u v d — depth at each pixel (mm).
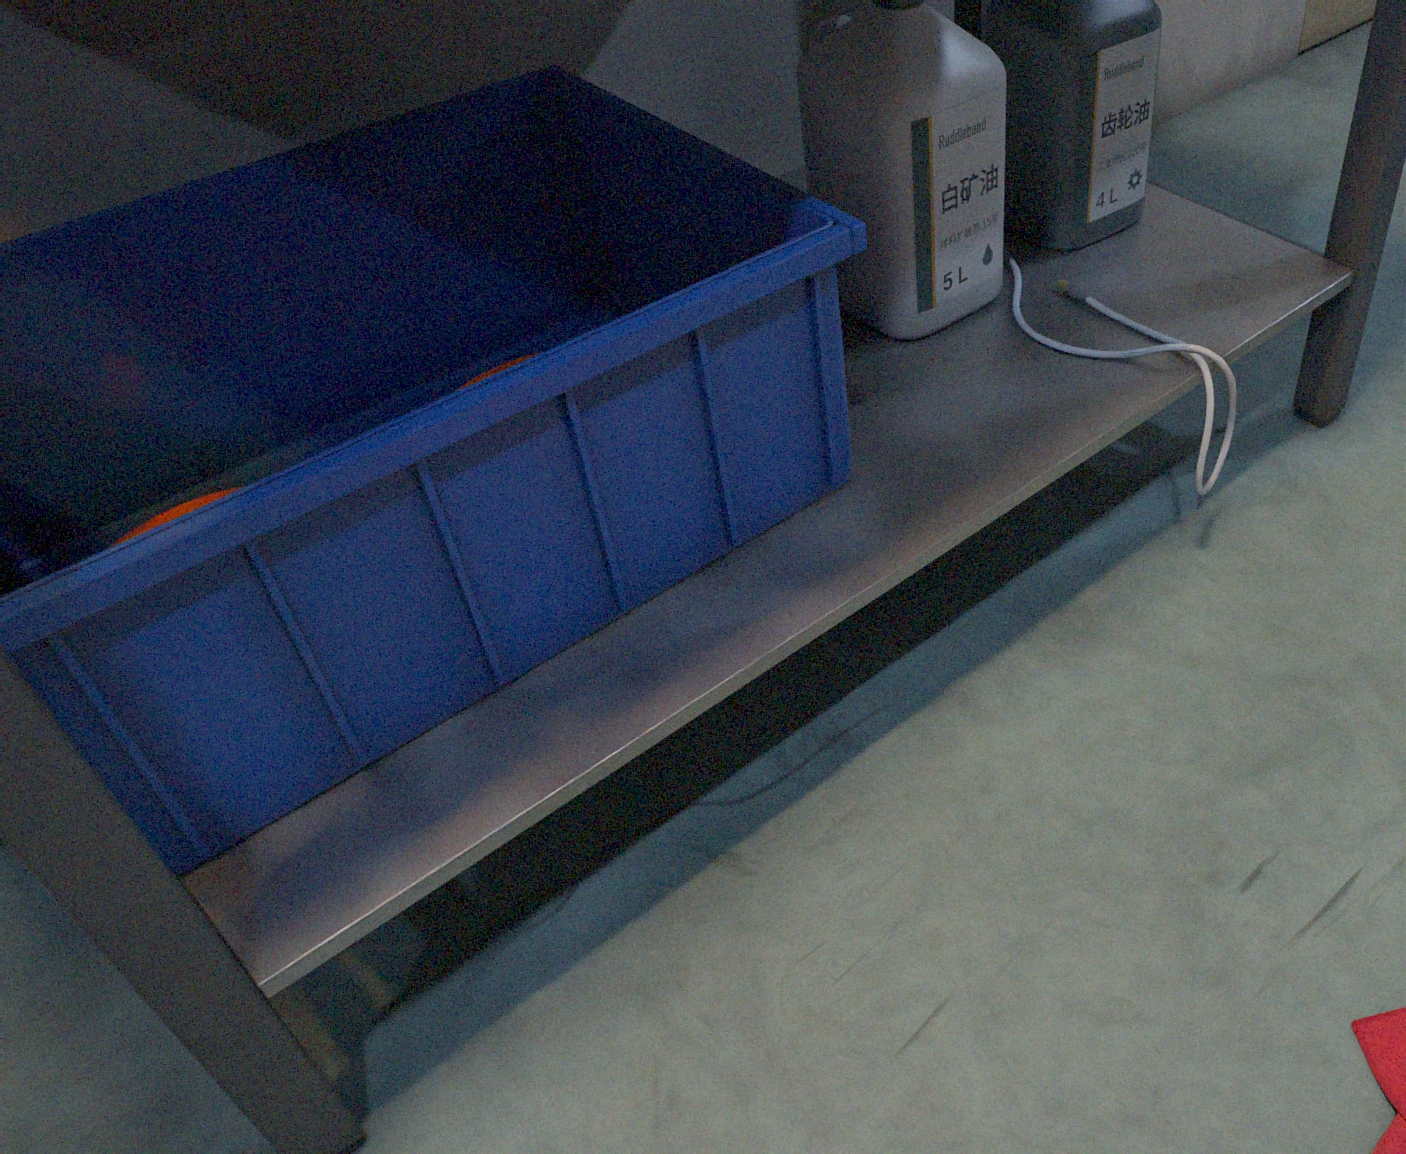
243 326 1027
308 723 815
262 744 798
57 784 601
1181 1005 973
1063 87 1237
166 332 988
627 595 962
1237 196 1879
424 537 808
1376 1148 891
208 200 963
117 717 722
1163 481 1414
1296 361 1580
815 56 1121
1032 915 1027
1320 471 1429
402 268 1097
